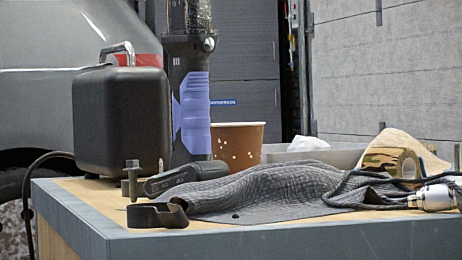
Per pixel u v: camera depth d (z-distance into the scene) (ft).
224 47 22.333
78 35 12.378
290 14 22.497
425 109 16.369
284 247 3.103
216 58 22.297
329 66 20.343
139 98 4.738
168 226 3.162
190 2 3.993
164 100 4.782
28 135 12.041
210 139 4.057
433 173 4.660
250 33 22.460
